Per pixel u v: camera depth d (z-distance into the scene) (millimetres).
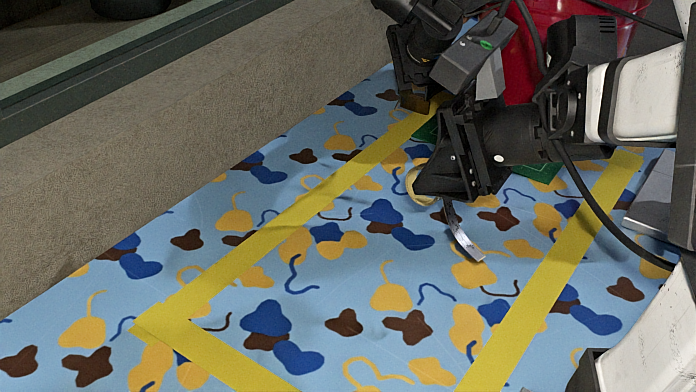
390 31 1035
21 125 1088
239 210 907
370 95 1171
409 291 795
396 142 1053
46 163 1043
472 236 878
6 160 1046
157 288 787
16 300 1050
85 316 749
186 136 1260
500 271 827
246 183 956
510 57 1090
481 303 783
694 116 322
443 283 807
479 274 822
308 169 988
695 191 321
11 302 1043
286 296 783
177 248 843
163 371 693
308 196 936
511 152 634
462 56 591
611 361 462
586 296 797
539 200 944
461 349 728
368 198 936
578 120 525
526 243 870
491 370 706
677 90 387
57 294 775
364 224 891
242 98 1366
